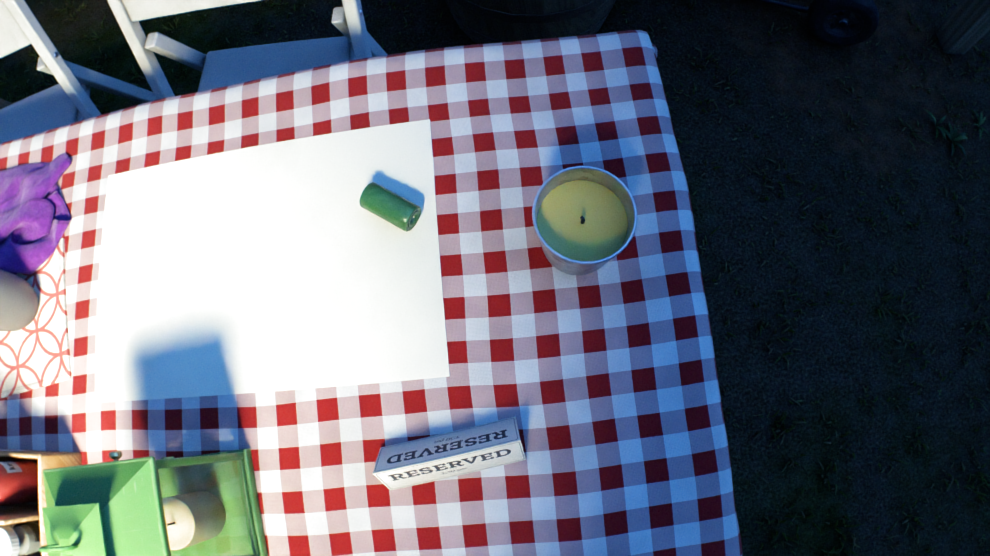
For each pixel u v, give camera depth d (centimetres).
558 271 64.2
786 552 123.5
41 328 65.4
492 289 64.1
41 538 52.7
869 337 133.2
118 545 39.4
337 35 158.1
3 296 58.2
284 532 59.4
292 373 63.0
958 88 147.1
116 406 63.2
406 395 62.1
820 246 138.6
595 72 69.1
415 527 59.1
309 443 61.4
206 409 62.7
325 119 69.6
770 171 143.5
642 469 59.3
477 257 64.9
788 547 123.8
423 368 62.5
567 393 61.4
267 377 63.0
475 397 61.7
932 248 137.1
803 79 149.0
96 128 71.1
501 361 62.4
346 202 66.9
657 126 66.8
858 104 146.8
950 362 130.5
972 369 129.7
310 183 67.7
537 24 134.1
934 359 131.0
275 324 64.3
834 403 130.3
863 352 132.5
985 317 131.8
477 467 59.1
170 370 63.7
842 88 148.1
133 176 69.4
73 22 167.6
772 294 136.7
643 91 67.9
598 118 67.9
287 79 70.6
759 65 150.4
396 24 157.8
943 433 126.8
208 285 65.6
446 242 65.5
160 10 85.8
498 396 61.7
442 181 67.0
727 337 135.1
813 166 143.3
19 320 61.8
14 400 63.9
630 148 66.7
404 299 64.2
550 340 62.7
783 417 130.4
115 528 39.7
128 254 67.1
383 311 64.0
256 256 66.1
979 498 122.4
